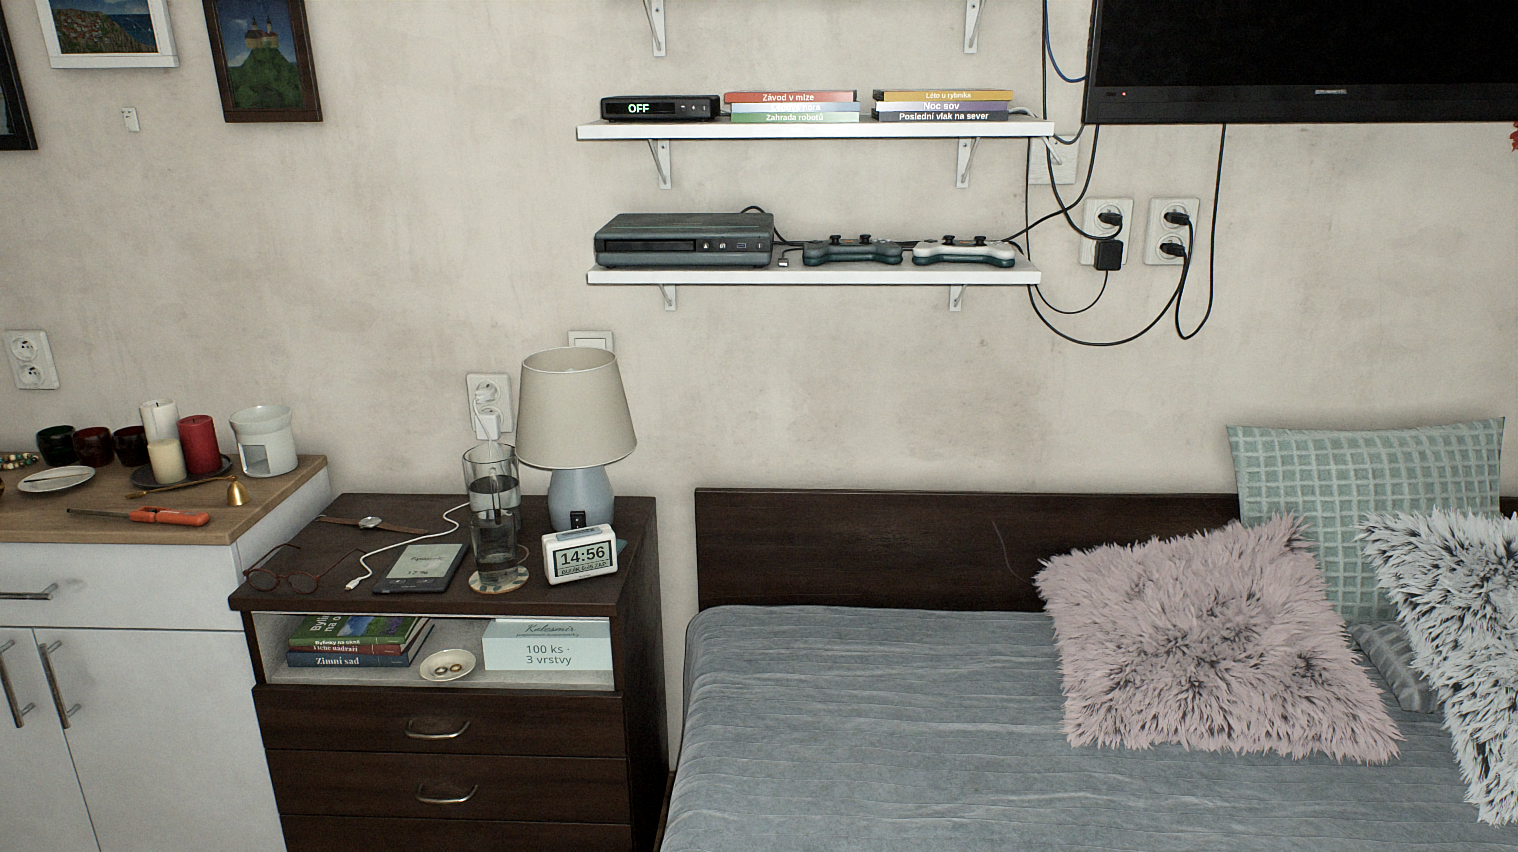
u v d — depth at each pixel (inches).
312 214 69.34
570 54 64.83
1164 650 60.54
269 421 69.32
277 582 61.33
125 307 72.41
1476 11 57.12
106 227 70.40
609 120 59.33
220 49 65.03
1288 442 68.69
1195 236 66.91
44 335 73.30
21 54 66.54
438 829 66.80
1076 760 57.93
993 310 69.34
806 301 69.77
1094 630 63.75
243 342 72.91
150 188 69.27
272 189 68.87
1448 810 53.80
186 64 66.24
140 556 63.49
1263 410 70.90
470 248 69.63
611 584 62.01
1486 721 54.14
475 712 63.32
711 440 73.78
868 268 59.79
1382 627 64.95
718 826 53.06
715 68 64.69
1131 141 65.00
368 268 70.50
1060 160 62.71
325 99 66.59
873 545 74.48
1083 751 58.68
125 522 63.85
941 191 66.70
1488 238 66.02
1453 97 58.78
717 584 76.29
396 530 69.31
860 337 70.48
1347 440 68.07
